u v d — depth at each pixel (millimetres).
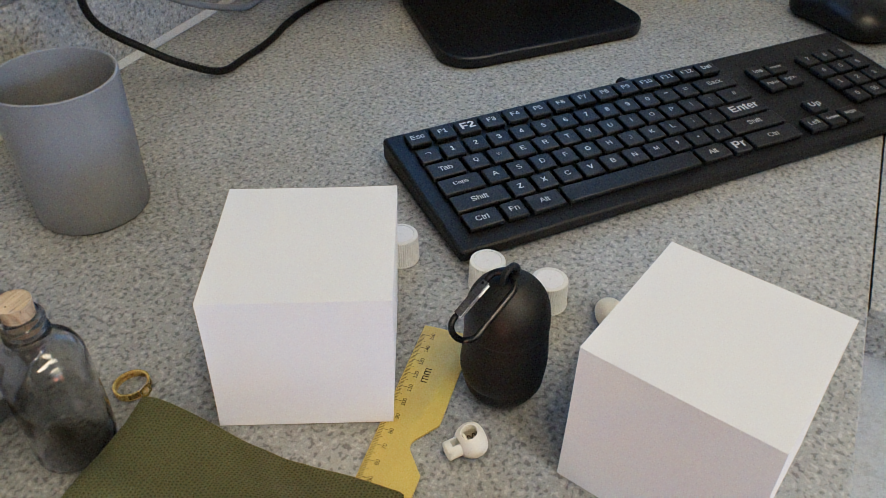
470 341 371
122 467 373
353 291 369
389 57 740
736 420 314
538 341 392
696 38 773
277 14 813
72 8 662
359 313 368
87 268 513
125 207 541
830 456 404
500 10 793
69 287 499
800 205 567
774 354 341
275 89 694
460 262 519
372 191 429
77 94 552
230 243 397
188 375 444
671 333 350
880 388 555
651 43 764
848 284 503
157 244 532
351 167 602
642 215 557
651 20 804
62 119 481
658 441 342
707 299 367
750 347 344
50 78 540
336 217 412
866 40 754
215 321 369
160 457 382
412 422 418
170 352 458
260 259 387
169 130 642
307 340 379
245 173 595
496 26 764
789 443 306
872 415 572
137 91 690
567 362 452
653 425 339
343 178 591
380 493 383
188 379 442
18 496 386
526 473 396
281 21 800
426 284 502
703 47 758
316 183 586
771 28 791
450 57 719
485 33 753
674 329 352
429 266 515
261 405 408
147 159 609
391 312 368
